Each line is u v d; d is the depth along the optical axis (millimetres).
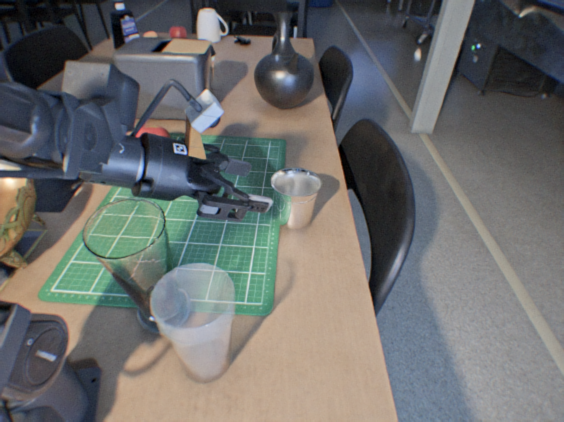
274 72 816
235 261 502
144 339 408
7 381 226
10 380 229
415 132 2471
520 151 2336
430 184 1987
